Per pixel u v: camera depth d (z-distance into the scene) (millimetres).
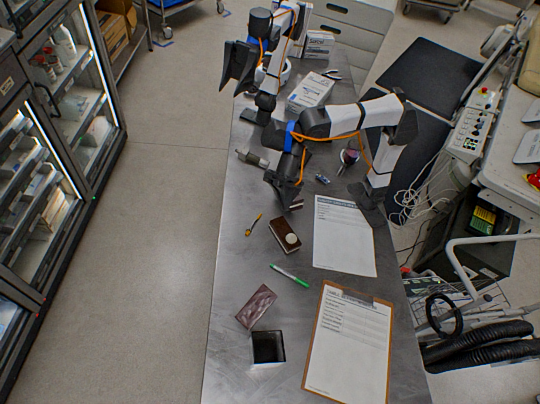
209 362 792
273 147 775
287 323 872
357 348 854
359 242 1054
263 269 954
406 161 2608
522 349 1024
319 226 1069
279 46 1122
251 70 832
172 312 1692
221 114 2655
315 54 1664
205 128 2533
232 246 985
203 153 2376
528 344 1035
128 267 1800
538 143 1557
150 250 1877
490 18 4664
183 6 3132
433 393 1634
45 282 1519
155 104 2617
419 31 4088
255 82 1493
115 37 2434
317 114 747
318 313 896
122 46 2568
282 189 812
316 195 1146
